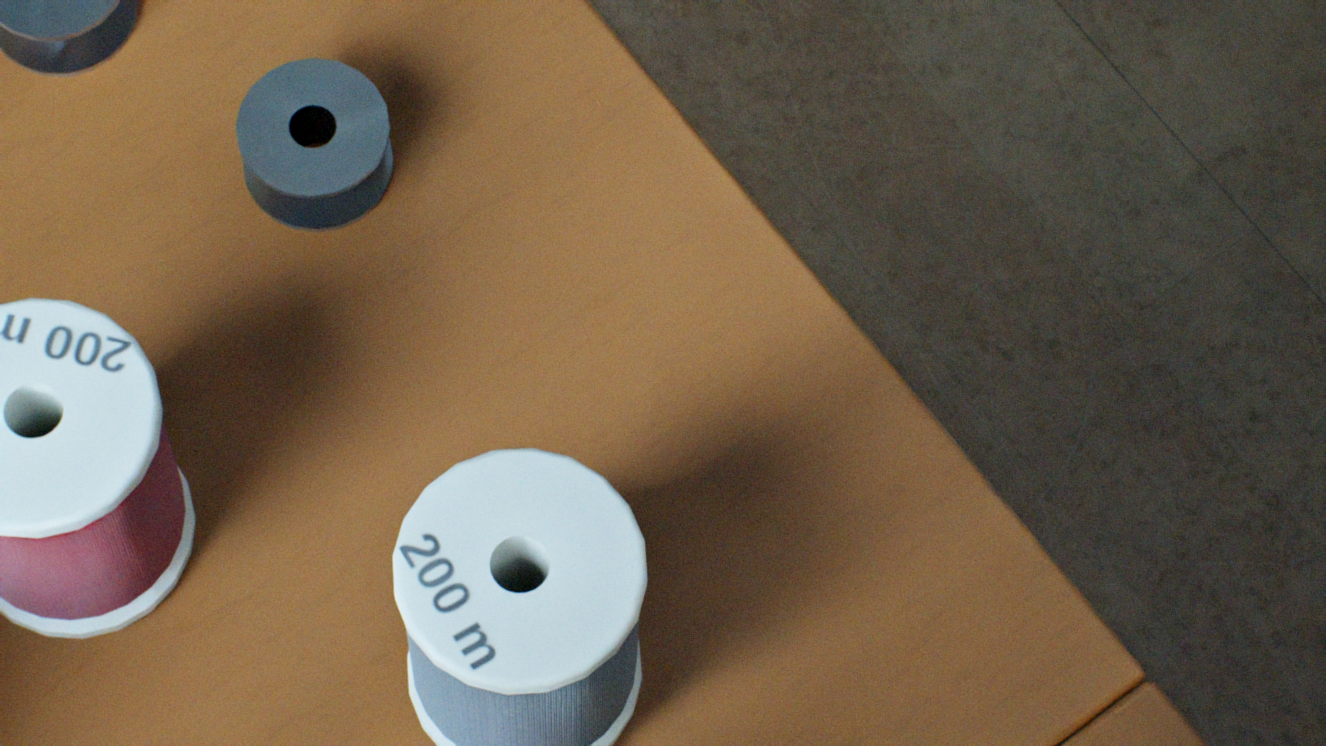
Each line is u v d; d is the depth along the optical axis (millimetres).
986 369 1293
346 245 476
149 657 454
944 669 455
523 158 481
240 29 488
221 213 477
